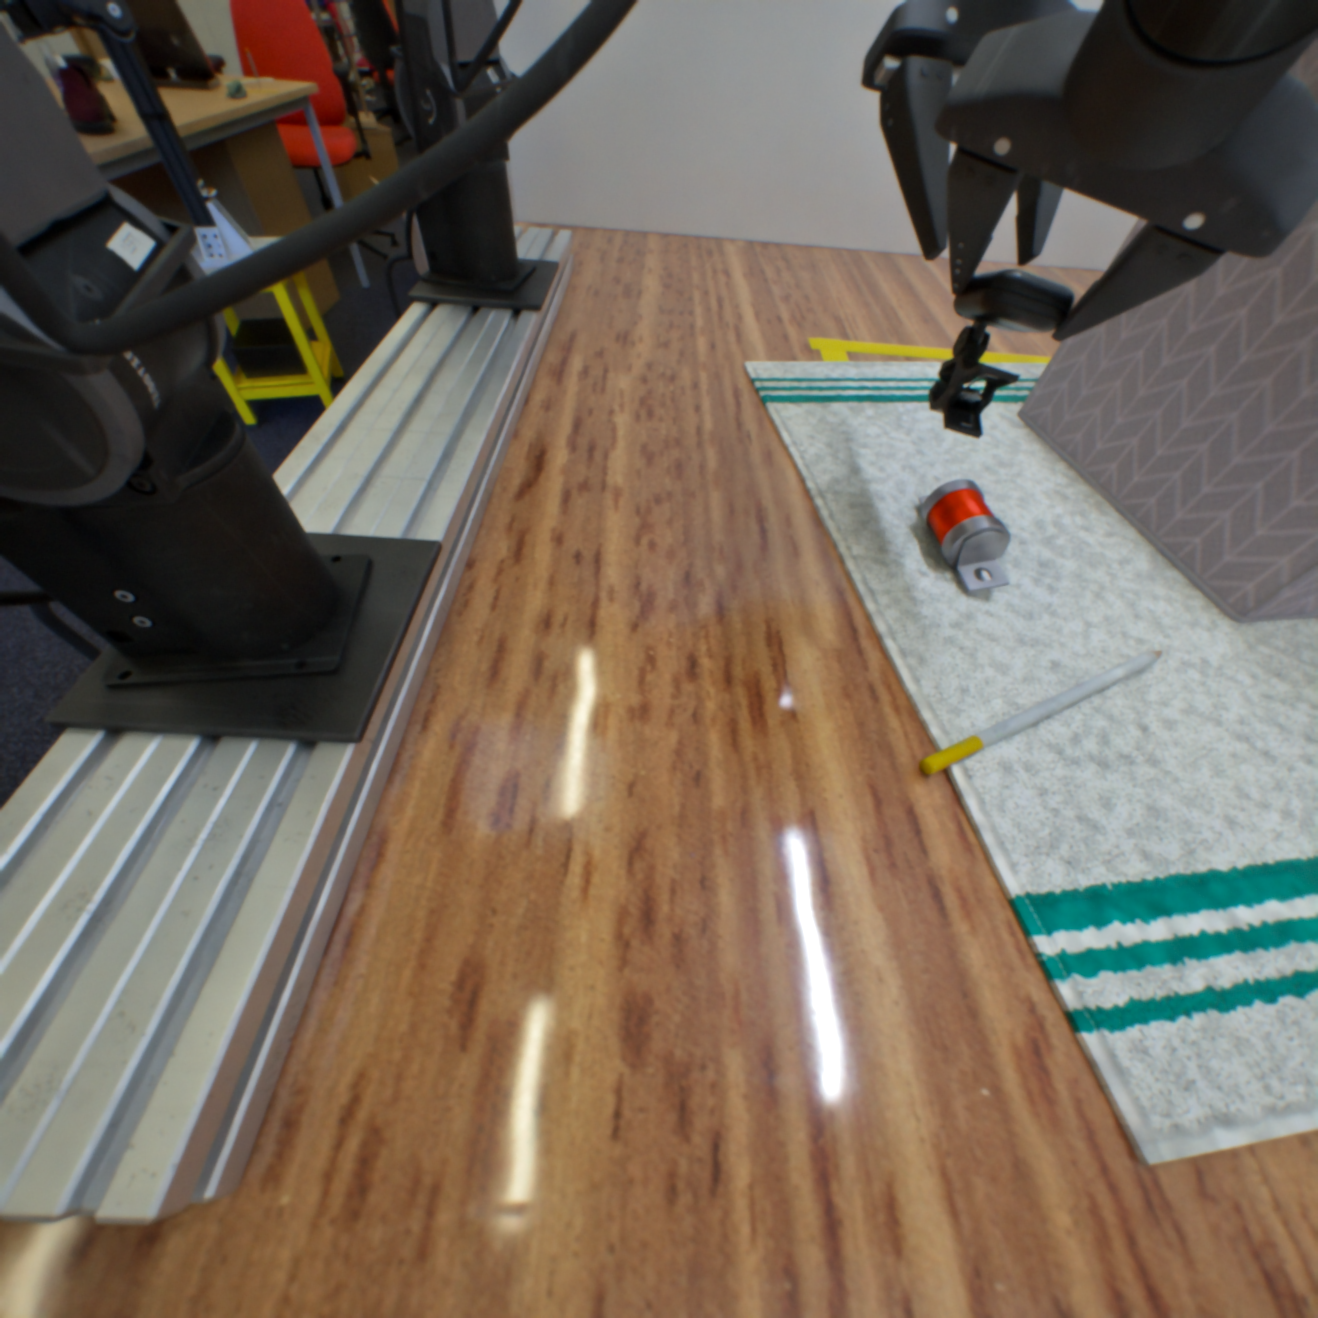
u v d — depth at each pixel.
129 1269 0.157
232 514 0.188
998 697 0.301
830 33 0.650
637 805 0.254
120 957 0.170
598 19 0.115
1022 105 0.185
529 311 0.503
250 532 0.196
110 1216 0.136
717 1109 0.187
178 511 0.174
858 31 0.648
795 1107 0.189
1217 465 0.353
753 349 0.577
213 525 0.184
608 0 0.114
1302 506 0.313
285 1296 0.156
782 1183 0.177
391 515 0.310
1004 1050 0.203
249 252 1.667
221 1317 0.153
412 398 0.393
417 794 0.250
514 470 0.414
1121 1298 0.166
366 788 0.235
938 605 0.344
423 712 0.278
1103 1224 0.175
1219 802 0.269
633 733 0.278
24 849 0.191
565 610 0.327
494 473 0.396
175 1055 0.156
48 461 0.143
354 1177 0.171
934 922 0.230
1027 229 0.291
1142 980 0.217
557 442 0.442
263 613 0.215
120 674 0.223
